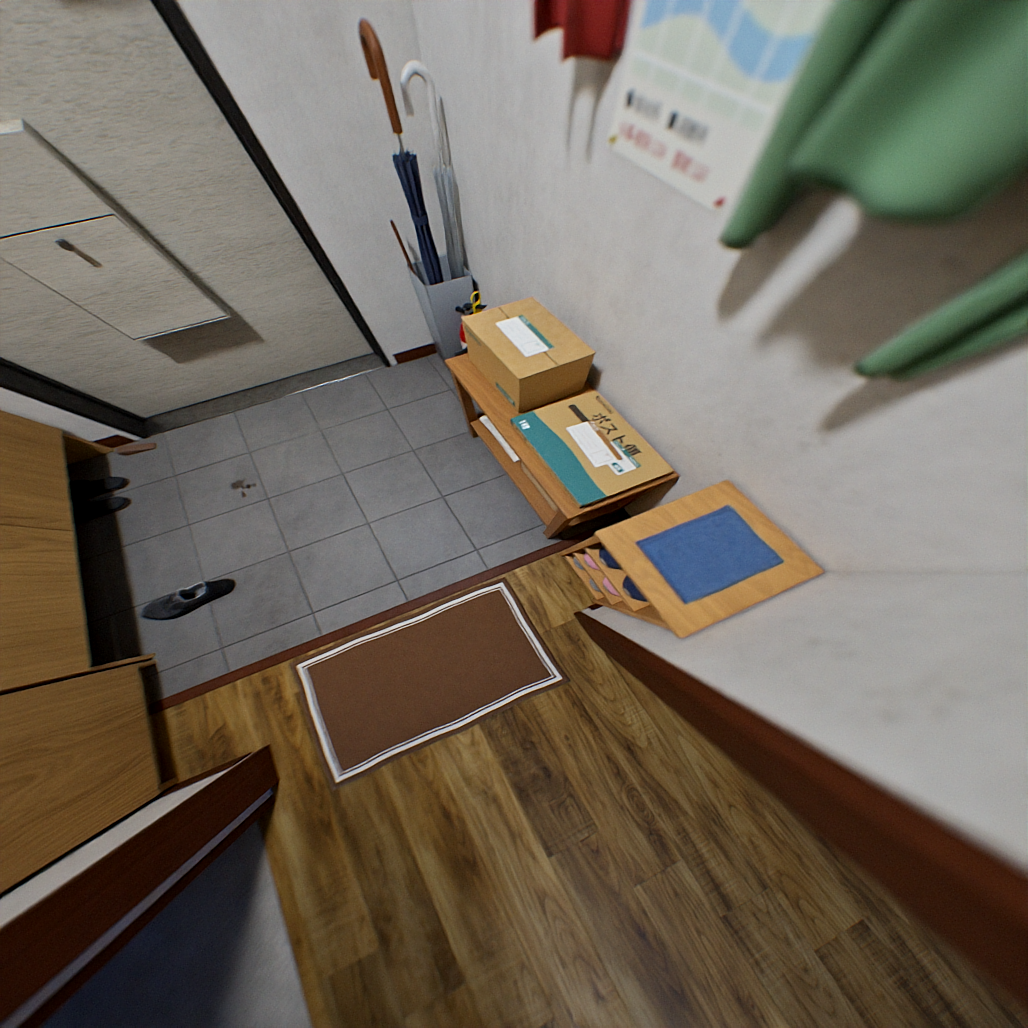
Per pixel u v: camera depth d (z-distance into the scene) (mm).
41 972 415
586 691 893
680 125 343
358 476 1167
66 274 770
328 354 1318
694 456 618
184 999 681
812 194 290
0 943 403
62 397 1021
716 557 501
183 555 1060
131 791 729
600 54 355
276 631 965
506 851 766
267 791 810
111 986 690
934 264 255
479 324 669
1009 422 267
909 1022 656
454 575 1023
